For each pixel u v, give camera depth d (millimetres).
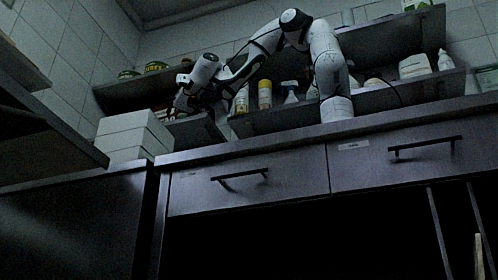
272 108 1878
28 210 1434
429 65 1842
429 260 1541
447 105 1089
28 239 1366
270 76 2153
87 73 2290
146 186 1324
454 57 1977
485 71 1880
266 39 1803
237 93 2031
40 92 1941
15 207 1463
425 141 1045
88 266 1232
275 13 2565
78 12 2311
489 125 1056
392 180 1069
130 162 1364
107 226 1283
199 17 2802
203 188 1254
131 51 2768
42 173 1364
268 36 1800
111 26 2601
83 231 1305
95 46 2403
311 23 1688
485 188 1073
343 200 1137
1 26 1789
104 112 2369
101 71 2413
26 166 1329
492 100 1054
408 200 1133
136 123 1516
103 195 1352
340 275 1653
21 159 1296
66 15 2211
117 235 1253
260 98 2014
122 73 2409
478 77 1877
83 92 2230
